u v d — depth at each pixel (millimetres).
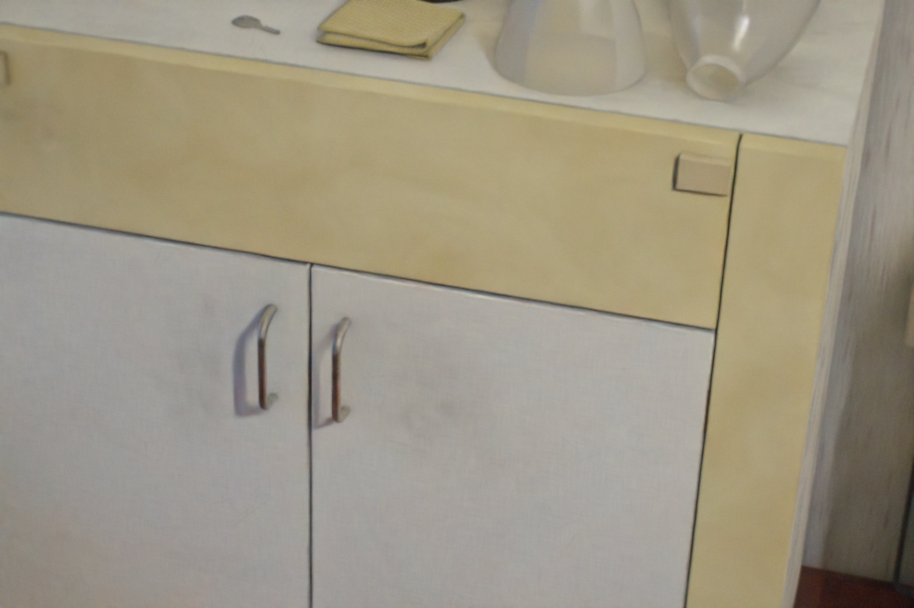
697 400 1846
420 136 1785
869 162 2151
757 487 1875
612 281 1808
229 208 1872
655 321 1824
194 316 1941
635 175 1751
